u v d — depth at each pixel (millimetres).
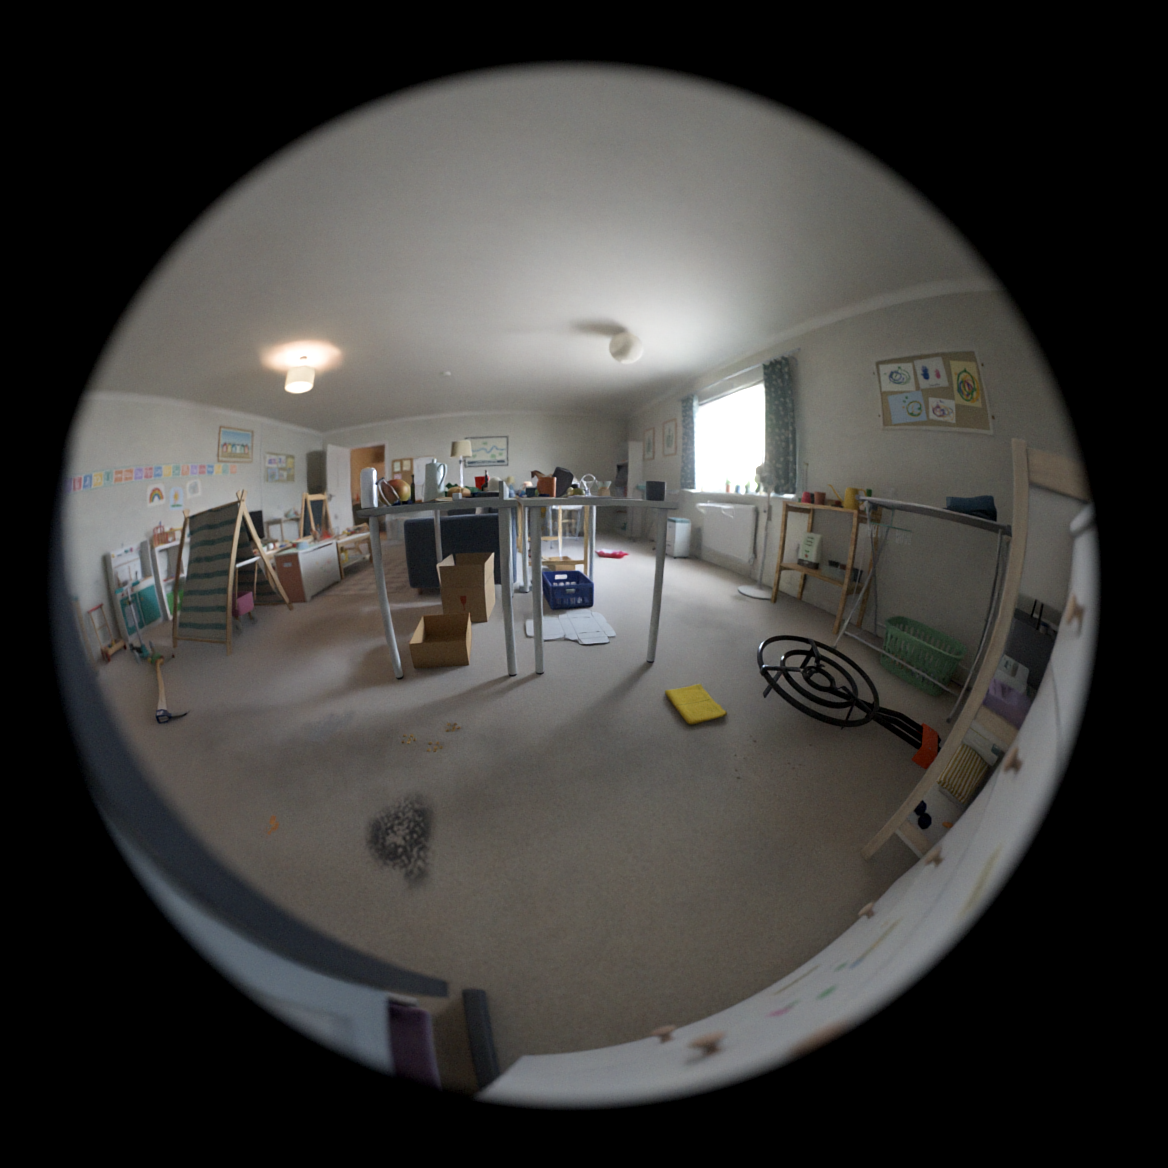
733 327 2032
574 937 347
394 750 834
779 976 152
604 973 260
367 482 977
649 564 3534
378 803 622
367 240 782
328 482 4471
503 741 940
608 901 431
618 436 6107
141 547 994
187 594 1101
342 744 803
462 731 970
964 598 832
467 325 2229
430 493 1456
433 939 298
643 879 480
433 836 564
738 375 2687
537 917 392
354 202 426
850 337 1235
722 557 3503
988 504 472
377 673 1261
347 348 2070
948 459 826
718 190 541
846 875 321
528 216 913
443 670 1344
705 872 471
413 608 2097
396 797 658
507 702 1149
